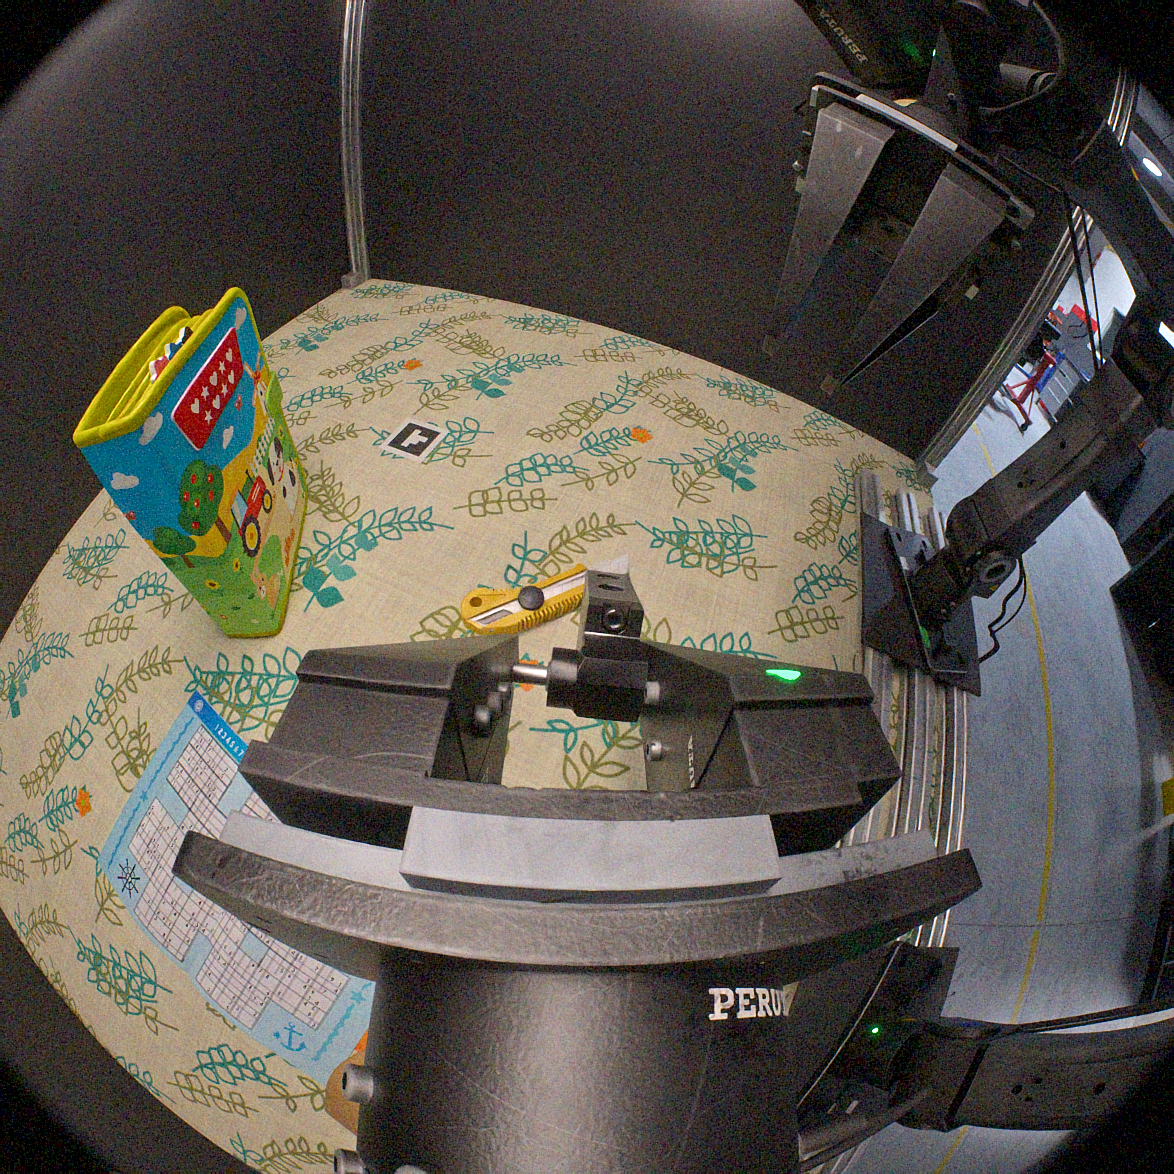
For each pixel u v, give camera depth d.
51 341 0.237
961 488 2.171
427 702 0.062
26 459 0.265
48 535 0.334
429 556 0.432
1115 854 1.007
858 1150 0.130
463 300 0.714
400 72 0.382
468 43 0.336
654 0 0.242
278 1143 0.113
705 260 0.560
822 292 0.527
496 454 0.514
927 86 0.070
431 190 0.572
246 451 0.297
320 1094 0.164
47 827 0.200
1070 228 0.135
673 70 0.334
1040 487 0.265
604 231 0.573
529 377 0.602
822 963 0.053
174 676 0.324
